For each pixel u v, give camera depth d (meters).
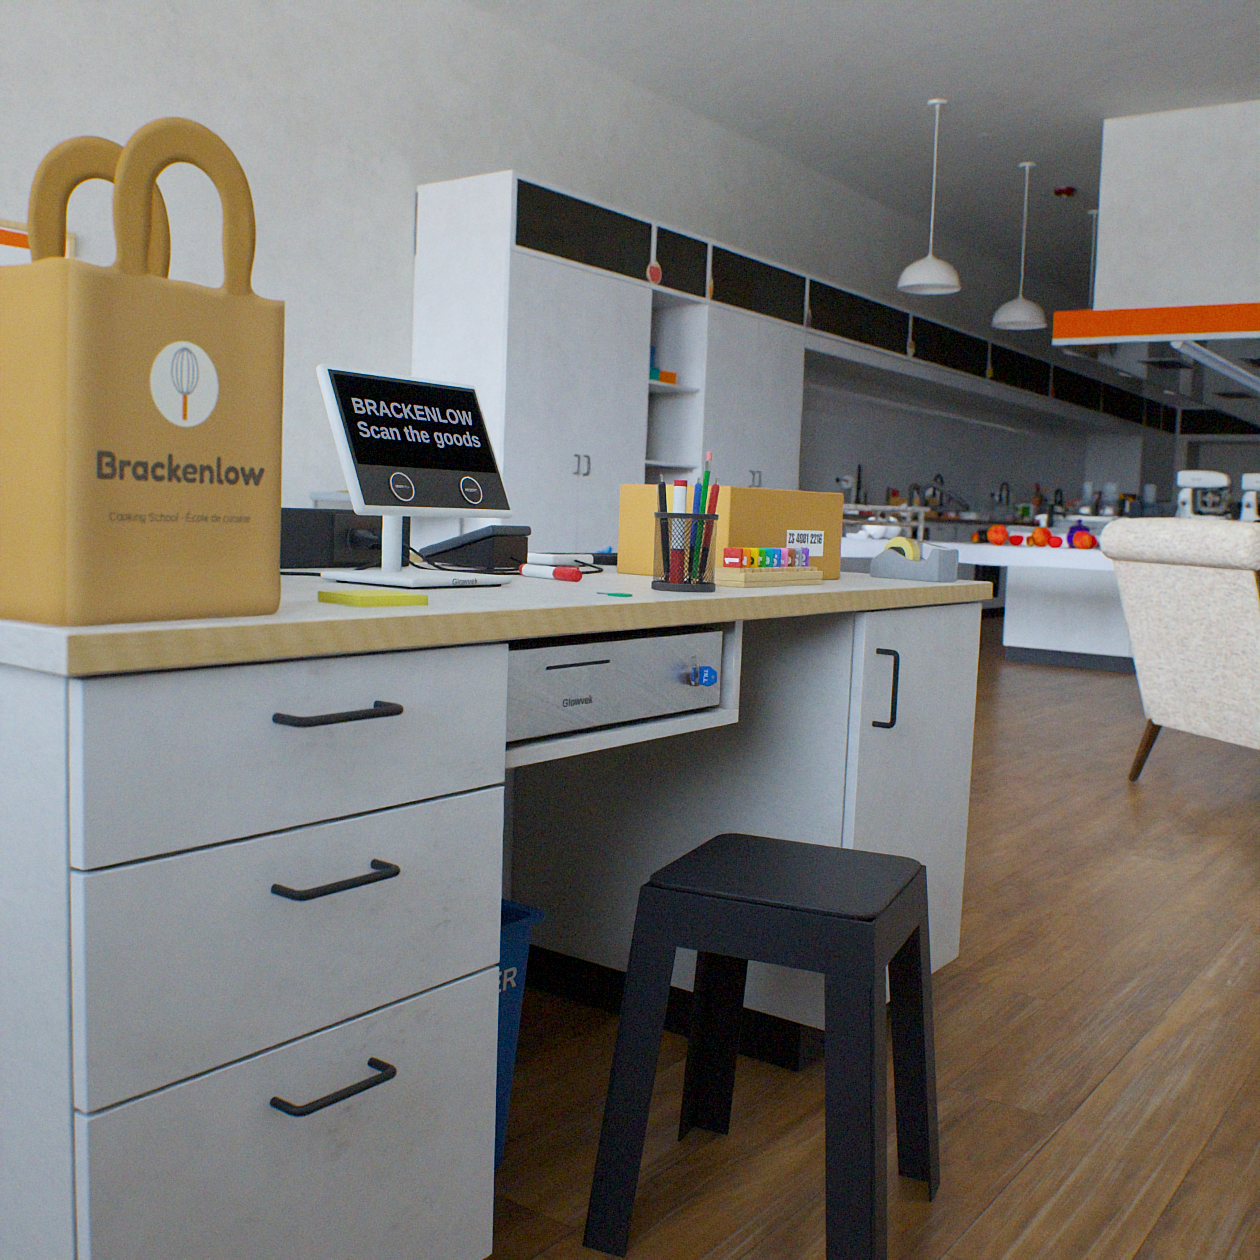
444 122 6.917
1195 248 8.195
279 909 1.080
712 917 1.456
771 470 8.647
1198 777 4.592
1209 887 3.156
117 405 0.947
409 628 1.158
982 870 3.251
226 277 1.021
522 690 1.345
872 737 1.967
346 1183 1.166
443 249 6.701
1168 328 8.180
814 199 10.149
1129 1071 2.057
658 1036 1.479
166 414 0.984
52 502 0.923
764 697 2.021
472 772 1.257
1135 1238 1.561
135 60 5.443
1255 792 4.355
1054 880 3.179
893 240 11.312
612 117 8.055
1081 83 7.811
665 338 8.075
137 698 0.956
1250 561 3.713
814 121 8.843
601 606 1.381
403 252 6.766
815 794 1.976
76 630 0.907
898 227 11.370
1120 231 8.466
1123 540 4.219
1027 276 13.976
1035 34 7.060
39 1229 0.997
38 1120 0.987
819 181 10.190
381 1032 1.187
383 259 6.661
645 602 1.445
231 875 1.037
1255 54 7.159
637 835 2.180
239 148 5.903
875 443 11.345
